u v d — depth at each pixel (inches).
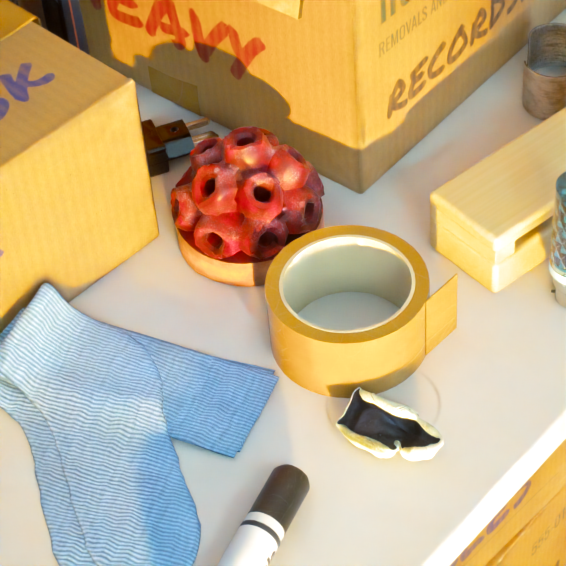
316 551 34.97
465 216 39.23
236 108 43.96
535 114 44.42
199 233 39.87
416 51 41.60
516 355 38.51
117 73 38.53
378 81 40.73
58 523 35.75
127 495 36.03
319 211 40.59
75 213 39.10
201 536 35.43
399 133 42.80
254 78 42.57
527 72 43.75
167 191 43.33
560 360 38.31
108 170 39.25
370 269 39.60
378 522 35.40
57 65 38.91
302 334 36.85
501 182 39.97
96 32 46.22
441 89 43.62
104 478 36.41
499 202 39.47
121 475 36.44
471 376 38.15
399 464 36.47
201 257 40.46
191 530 35.39
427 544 34.91
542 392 37.66
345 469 36.47
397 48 40.75
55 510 36.01
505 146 40.90
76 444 37.14
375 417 37.06
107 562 34.80
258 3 40.58
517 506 54.46
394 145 42.87
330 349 36.78
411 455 36.06
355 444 36.58
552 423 37.01
